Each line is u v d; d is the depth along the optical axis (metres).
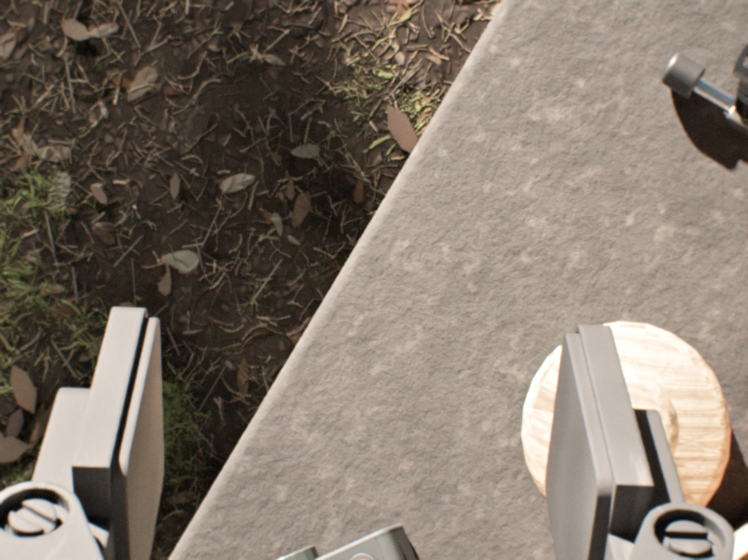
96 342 1.277
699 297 0.684
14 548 0.179
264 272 1.253
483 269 0.706
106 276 1.282
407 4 1.252
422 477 0.702
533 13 0.714
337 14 1.264
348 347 0.716
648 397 0.611
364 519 0.705
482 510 0.694
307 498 0.712
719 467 0.640
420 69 1.244
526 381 0.697
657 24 0.701
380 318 0.714
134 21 1.301
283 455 0.717
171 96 1.287
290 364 0.722
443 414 0.703
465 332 0.705
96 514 0.192
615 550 0.192
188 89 1.284
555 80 0.709
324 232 1.246
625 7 0.705
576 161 0.703
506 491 0.693
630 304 0.690
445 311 0.708
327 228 1.246
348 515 0.707
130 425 0.198
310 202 1.251
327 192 1.249
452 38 1.241
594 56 0.706
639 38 0.703
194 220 1.271
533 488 0.691
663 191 0.693
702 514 0.191
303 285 1.245
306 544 0.710
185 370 1.258
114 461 0.192
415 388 0.707
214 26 1.286
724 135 0.690
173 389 1.259
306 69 1.264
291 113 1.263
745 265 0.682
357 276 0.718
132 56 1.298
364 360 0.713
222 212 1.266
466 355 0.704
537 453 0.655
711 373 0.646
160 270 1.272
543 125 0.708
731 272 0.683
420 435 0.704
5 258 1.303
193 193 1.274
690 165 0.691
